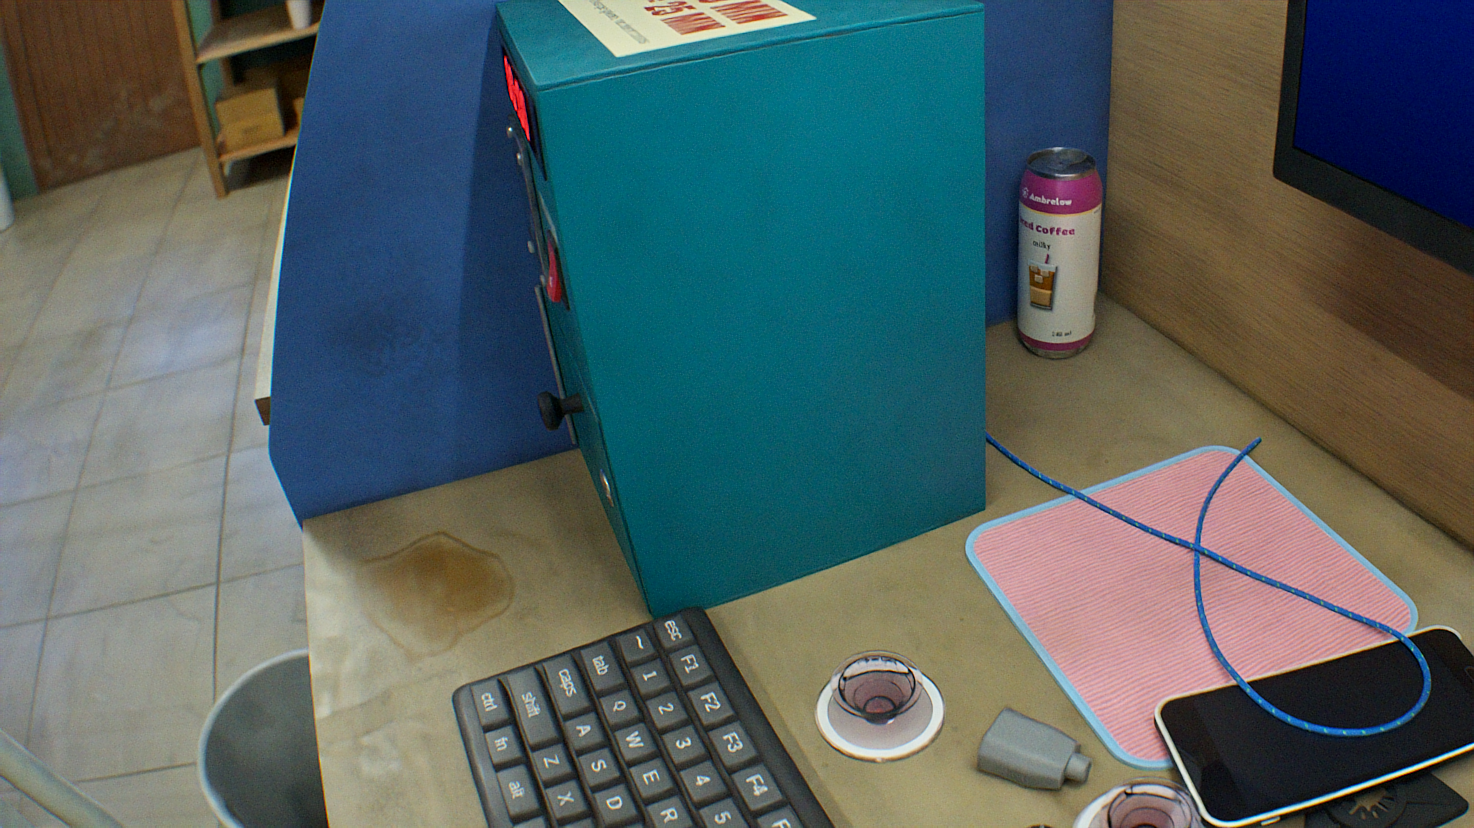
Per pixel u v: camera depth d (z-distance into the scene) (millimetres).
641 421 430
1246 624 471
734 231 422
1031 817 377
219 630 1228
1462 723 381
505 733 379
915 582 509
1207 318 678
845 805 382
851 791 389
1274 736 393
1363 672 424
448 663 434
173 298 2170
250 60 3206
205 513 1469
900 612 490
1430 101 383
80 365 1844
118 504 1441
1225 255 649
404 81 476
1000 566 516
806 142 425
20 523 1322
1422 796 362
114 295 2164
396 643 440
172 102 3080
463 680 425
